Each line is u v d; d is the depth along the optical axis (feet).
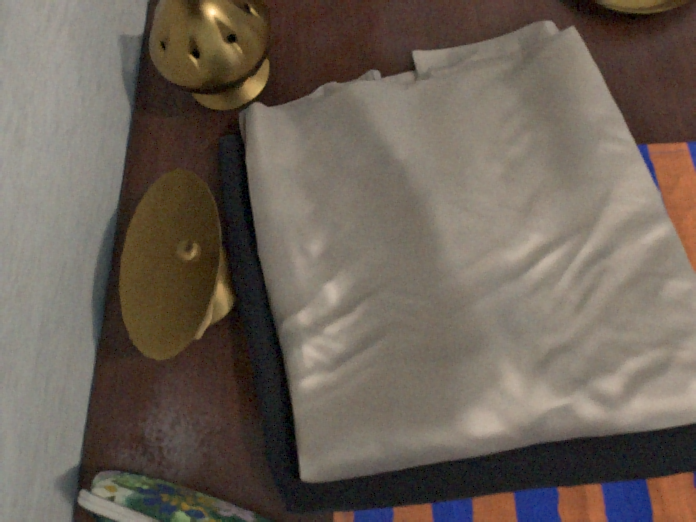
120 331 1.445
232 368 1.347
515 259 1.242
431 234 1.265
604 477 1.066
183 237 1.285
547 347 1.135
